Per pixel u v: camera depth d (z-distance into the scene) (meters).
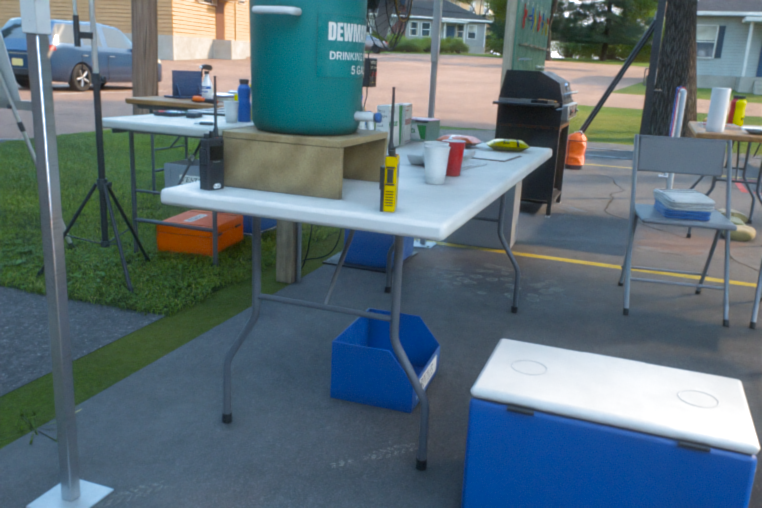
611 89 10.326
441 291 3.529
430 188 2.032
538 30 7.513
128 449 1.999
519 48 6.714
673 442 1.506
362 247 3.854
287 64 1.783
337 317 3.101
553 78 5.290
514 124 5.406
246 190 1.863
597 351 2.867
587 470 1.584
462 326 3.067
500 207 3.178
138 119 3.628
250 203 1.744
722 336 3.106
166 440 2.054
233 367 2.553
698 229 5.274
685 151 3.512
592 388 1.662
